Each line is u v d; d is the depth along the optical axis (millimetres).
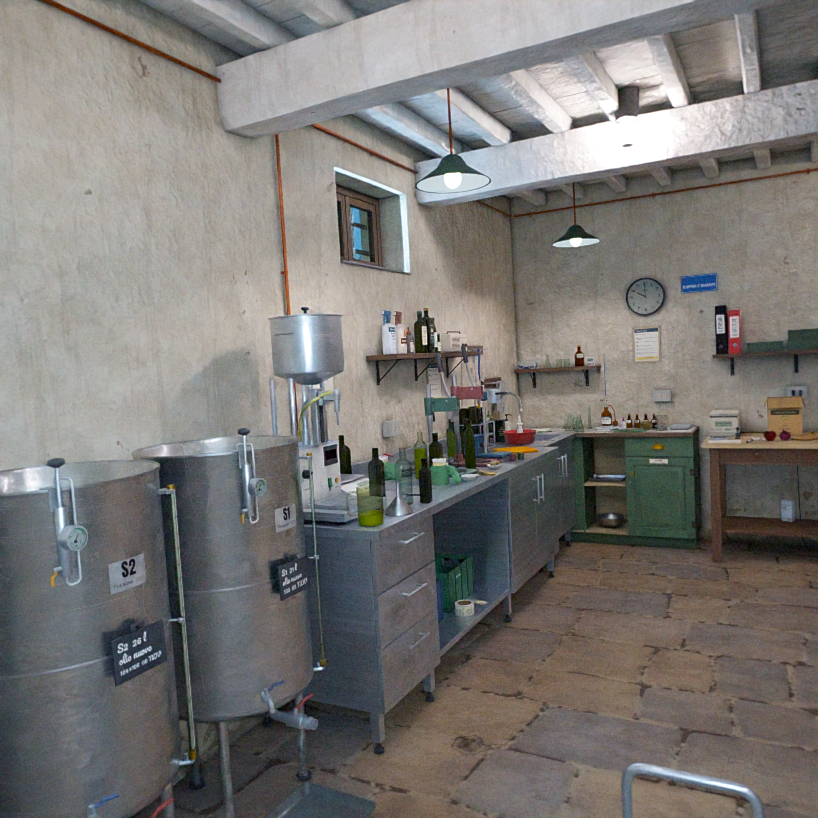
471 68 2517
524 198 5736
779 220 5213
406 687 2897
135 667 1759
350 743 2878
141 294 2585
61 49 2316
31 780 1658
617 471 5902
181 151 2773
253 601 2244
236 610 2222
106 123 2465
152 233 2636
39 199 2236
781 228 5211
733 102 3658
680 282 5564
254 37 2719
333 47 2673
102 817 1720
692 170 5455
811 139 3670
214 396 2907
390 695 2780
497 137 4109
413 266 4508
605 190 5769
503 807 2411
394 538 2833
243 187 3092
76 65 2364
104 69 2463
